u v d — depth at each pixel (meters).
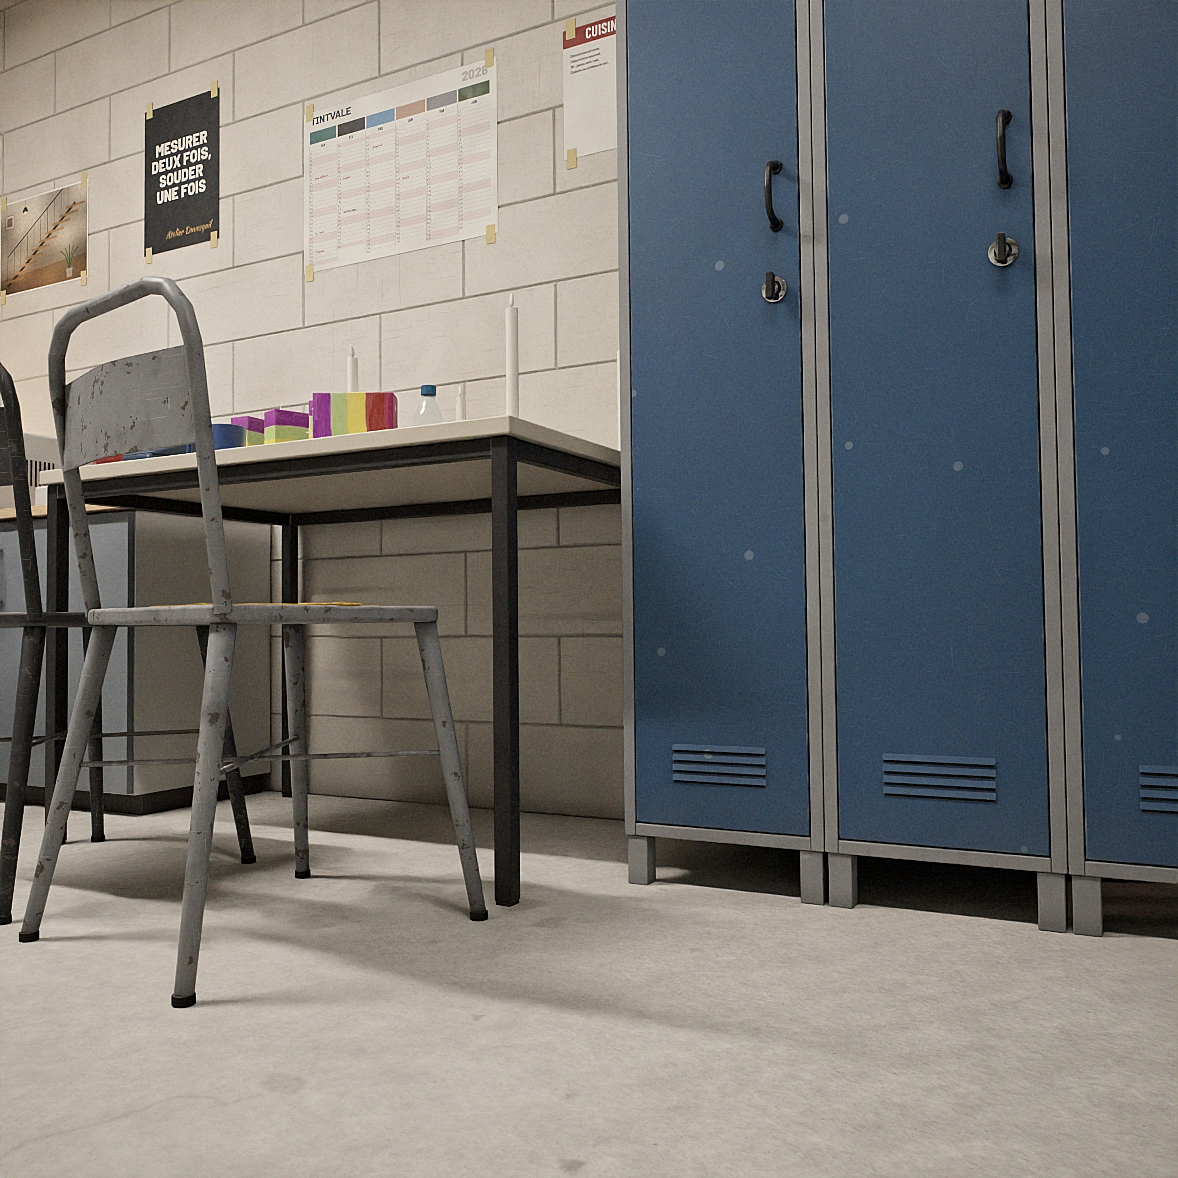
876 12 1.577
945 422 1.515
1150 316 1.398
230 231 2.889
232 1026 1.124
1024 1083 0.965
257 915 1.561
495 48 2.500
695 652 1.684
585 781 2.336
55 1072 1.011
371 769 2.614
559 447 1.742
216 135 2.922
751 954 1.352
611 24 2.356
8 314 3.331
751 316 1.656
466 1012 1.158
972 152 1.508
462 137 2.536
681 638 1.696
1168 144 1.393
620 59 1.775
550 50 2.429
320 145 2.745
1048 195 1.460
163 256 3.009
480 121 2.513
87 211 3.166
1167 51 1.397
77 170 3.195
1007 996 1.191
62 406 1.471
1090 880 1.416
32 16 3.315
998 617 1.475
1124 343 1.411
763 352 1.645
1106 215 1.425
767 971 1.285
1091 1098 0.933
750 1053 1.039
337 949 1.391
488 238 2.493
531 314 2.434
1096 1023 1.108
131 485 2.008
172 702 2.491
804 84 1.626
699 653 1.681
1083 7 1.445
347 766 2.649
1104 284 1.424
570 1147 0.855
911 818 1.523
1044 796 1.442
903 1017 1.130
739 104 1.674
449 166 2.552
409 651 2.570
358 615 1.417
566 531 2.376
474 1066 1.015
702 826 1.671
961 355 1.508
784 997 1.195
